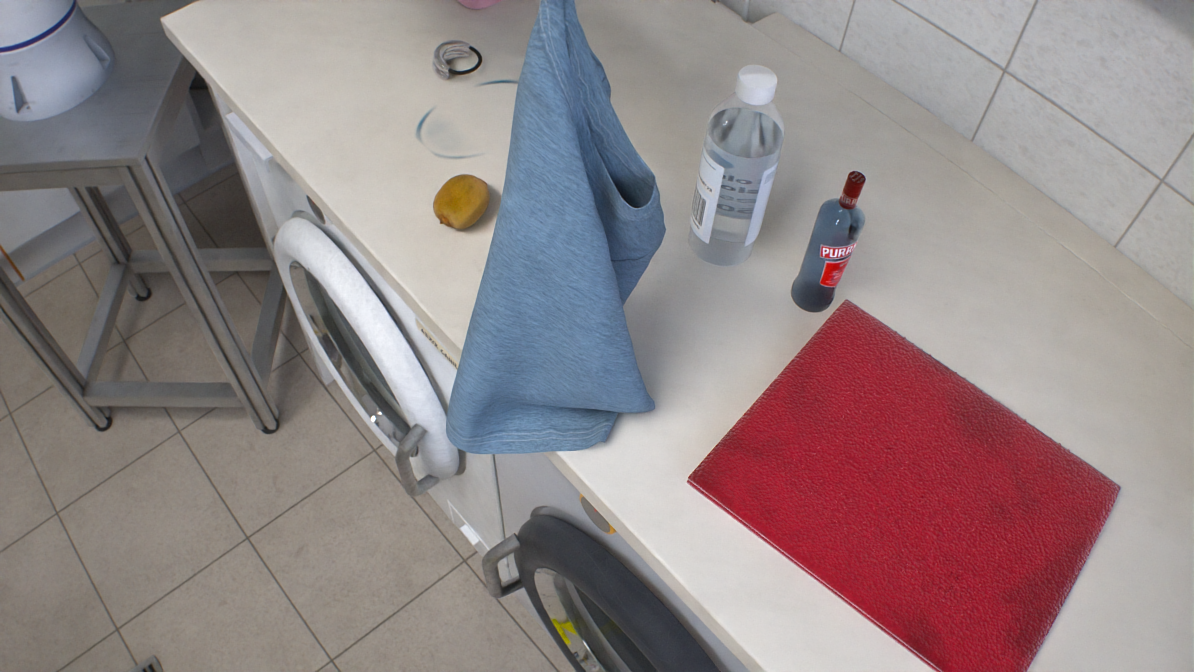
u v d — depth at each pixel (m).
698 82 0.964
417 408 1.110
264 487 1.646
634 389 0.671
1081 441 0.723
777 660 0.614
